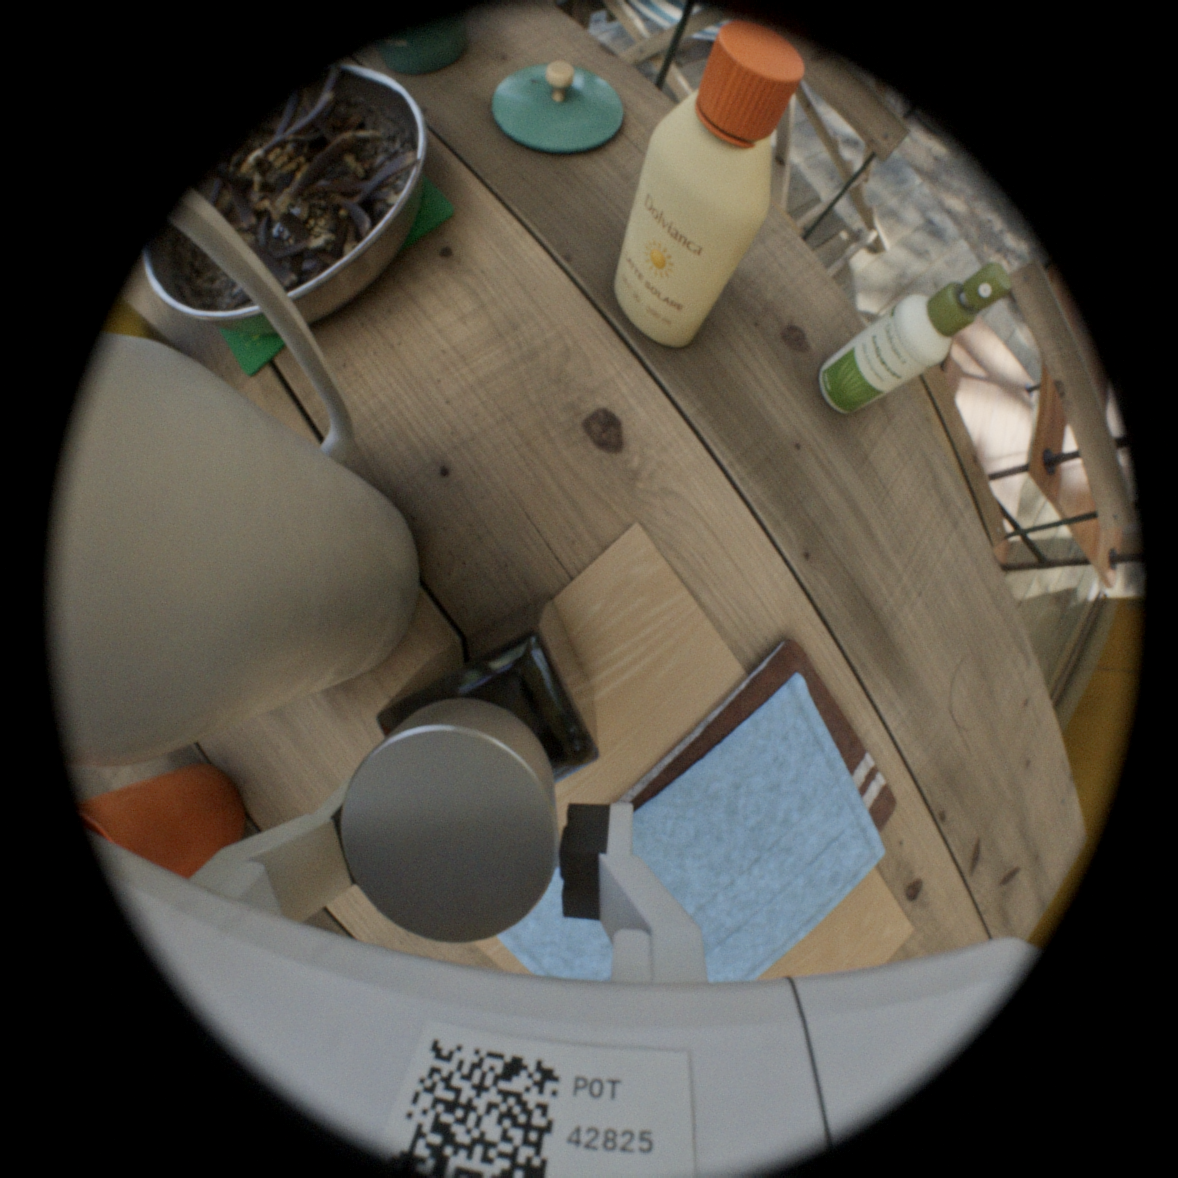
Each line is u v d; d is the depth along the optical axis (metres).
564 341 0.253
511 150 0.249
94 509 0.051
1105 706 1.053
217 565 0.077
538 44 0.251
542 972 0.228
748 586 0.268
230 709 0.097
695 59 1.075
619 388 0.258
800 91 0.914
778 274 0.275
